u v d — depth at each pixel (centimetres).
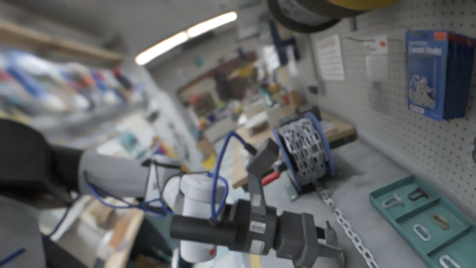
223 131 364.0
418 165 54.9
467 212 48.6
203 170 270.9
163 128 131.3
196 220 16.0
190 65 145.2
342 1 10.8
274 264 44.5
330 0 10.0
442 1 12.8
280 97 152.7
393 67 34.9
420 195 52.3
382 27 25.6
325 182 59.6
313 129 42.8
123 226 57.5
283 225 27.5
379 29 26.6
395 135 54.7
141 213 69.7
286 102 114.3
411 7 16.9
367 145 71.6
